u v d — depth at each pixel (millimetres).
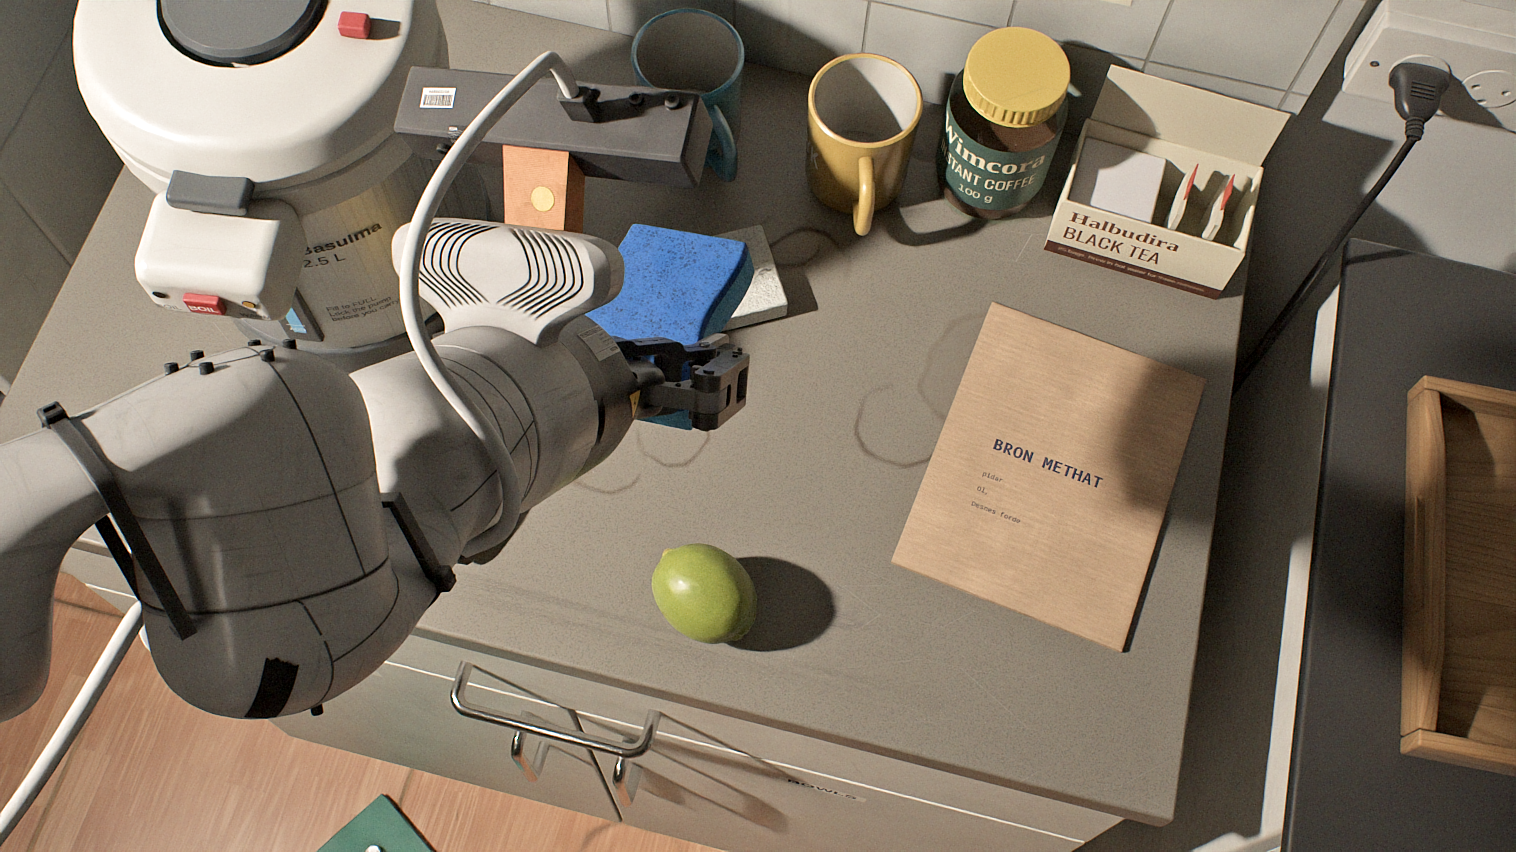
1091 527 978
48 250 1164
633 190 1080
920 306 1048
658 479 989
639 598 955
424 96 581
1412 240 1144
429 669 1093
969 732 925
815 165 1043
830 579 963
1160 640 953
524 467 515
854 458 999
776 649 943
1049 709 933
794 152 1097
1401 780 915
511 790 1608
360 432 412
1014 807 1018
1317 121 1047
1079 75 1048
